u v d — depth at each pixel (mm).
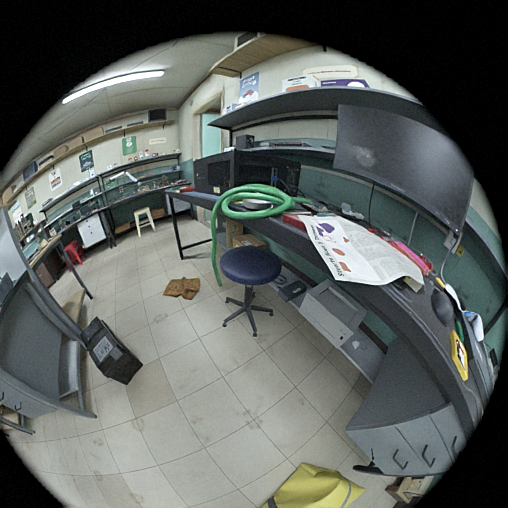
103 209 1471
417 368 231
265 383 775
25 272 240
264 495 315
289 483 330
